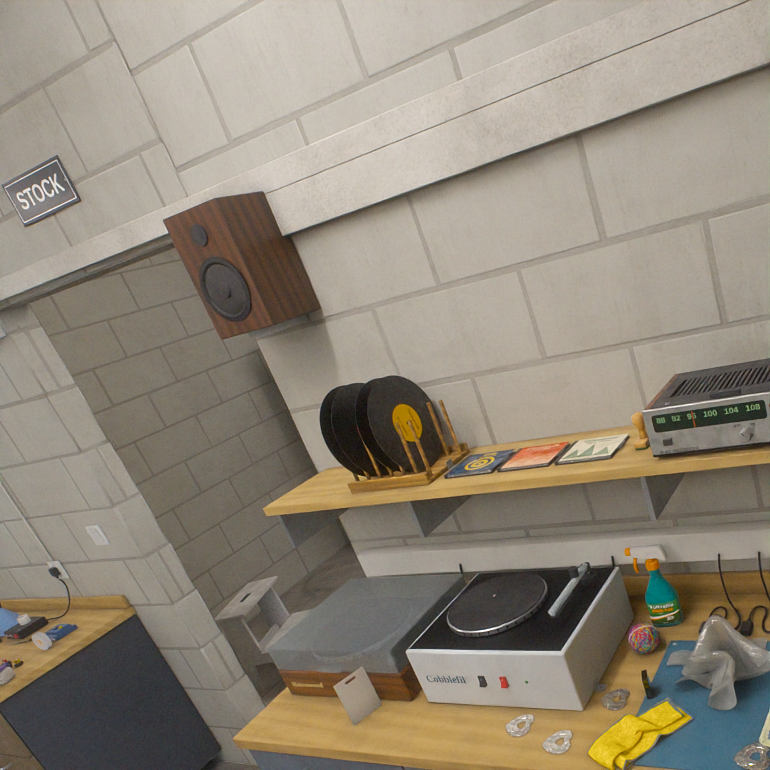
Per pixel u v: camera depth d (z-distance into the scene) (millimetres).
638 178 1468
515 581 1841
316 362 2022
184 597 2969
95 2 1729
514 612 1698
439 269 1736
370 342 1919
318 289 1897
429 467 1772
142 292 4360
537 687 1611
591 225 1549
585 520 1943
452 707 1747
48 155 2016
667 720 1474
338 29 1546
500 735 1601
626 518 1890
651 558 1732
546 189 1547
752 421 1357
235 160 1799
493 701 1693
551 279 1643
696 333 1580
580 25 1372
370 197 1676
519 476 1630
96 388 4088
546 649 1558
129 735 3005
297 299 1848
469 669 1669
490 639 1661
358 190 1679
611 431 1741
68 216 2100
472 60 1475
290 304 1827
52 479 2805
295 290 1845
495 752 1554
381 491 1823
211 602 4629
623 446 1617
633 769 1396
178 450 4498
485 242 1658
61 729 2781
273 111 1696
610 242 1553
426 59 1509
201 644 3020
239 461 4879
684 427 1415
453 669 1690
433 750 1619
